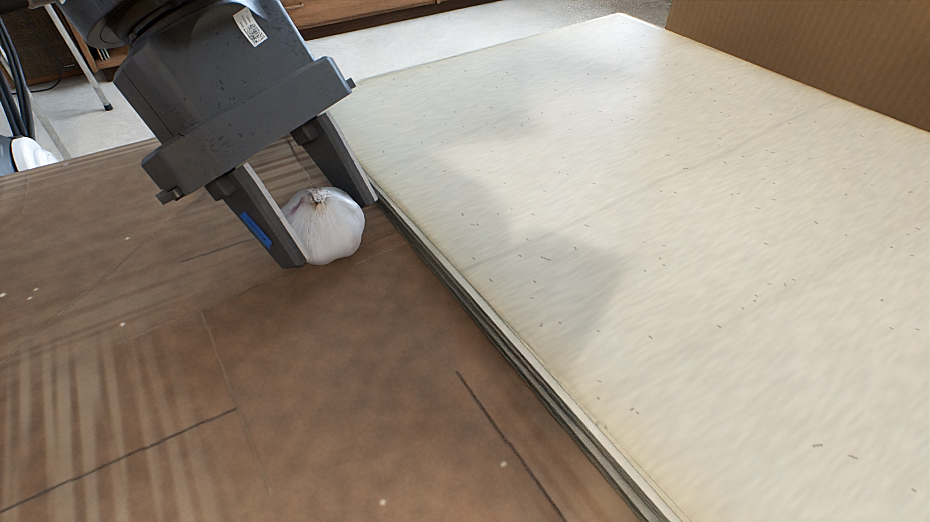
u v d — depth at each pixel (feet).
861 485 0.637
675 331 0.812
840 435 0.684
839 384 0.741
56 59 6.912
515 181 1.108
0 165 1.737
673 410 0.711
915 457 0.662
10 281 0.996
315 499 0.697
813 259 0.929
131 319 0.926
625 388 0.737
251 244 1.072
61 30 5.832
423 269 1.017
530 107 1.349
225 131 0.789
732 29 1.834
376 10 8.342
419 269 1.017
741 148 1.200
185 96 0.761
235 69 0.819
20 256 1.047
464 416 0.786
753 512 0.614
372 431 0.769
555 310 0.844
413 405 0.800
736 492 0.631
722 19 1.851
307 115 0.895
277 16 0.882
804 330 0.811
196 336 0.898
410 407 0.797
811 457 0.663
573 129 1.267
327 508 0.689
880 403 0.718
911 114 1.479
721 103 1.363
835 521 0.606
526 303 0.854
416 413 0.790
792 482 0.639
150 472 0.724
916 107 1.463
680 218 1.014
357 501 0.695
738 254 0.939
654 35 1.711
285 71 0.882
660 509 0.618
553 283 0.888
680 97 1.387
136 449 0.749
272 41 0.870
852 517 0.609
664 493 0.630
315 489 0.707
